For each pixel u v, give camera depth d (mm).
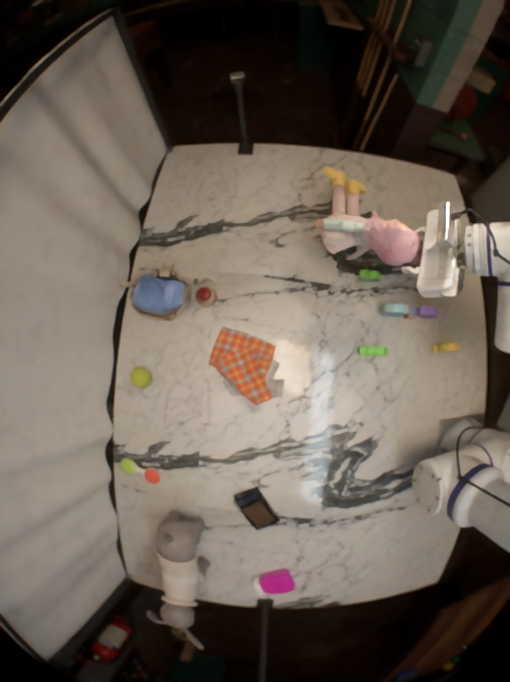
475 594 410
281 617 970
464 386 713
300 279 816
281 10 2367
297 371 747
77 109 431
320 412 715
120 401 725
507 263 321
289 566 569
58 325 518
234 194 900
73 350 564
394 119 937
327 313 788
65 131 414
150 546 583
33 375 411
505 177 1322
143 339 775
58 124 382
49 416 451
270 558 581
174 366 754
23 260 391
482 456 425
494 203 1502
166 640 654
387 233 452
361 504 630
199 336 776
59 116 383
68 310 558
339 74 1868
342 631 859
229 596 522
